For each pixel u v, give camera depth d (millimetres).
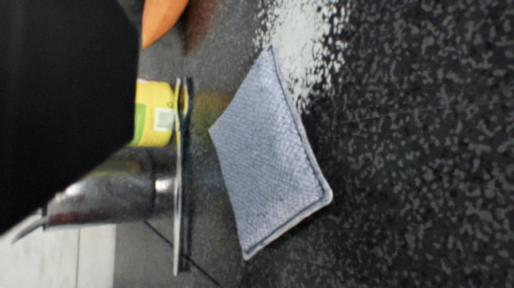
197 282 343
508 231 135
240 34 296
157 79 453
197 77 359
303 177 201
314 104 222
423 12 166
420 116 166
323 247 212
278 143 215
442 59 158
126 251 536
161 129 394
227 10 315
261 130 228
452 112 154
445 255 154
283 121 217
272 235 230
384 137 181
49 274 528
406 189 170
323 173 214
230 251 297
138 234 493
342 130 203
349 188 198
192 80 368
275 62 235
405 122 172
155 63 461
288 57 244
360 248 190
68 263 544
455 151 152
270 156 220
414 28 169
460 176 150
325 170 213
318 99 220
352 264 194
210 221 327
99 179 406
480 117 145
